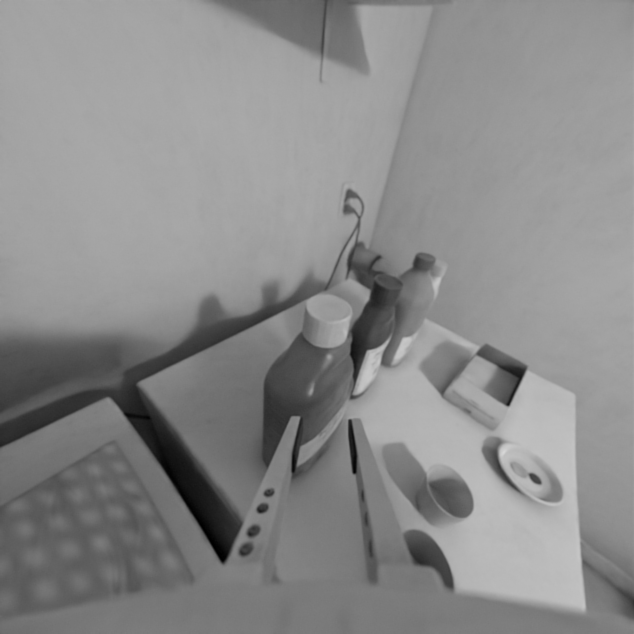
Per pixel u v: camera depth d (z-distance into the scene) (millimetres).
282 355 335
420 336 760
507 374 646
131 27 427
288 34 585
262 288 870
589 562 1297
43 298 489
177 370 540
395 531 85
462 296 1139
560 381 1056
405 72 919
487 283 1062
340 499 409
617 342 919
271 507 91
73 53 401
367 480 105
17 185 414
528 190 890
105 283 537
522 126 850
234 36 518
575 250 882
